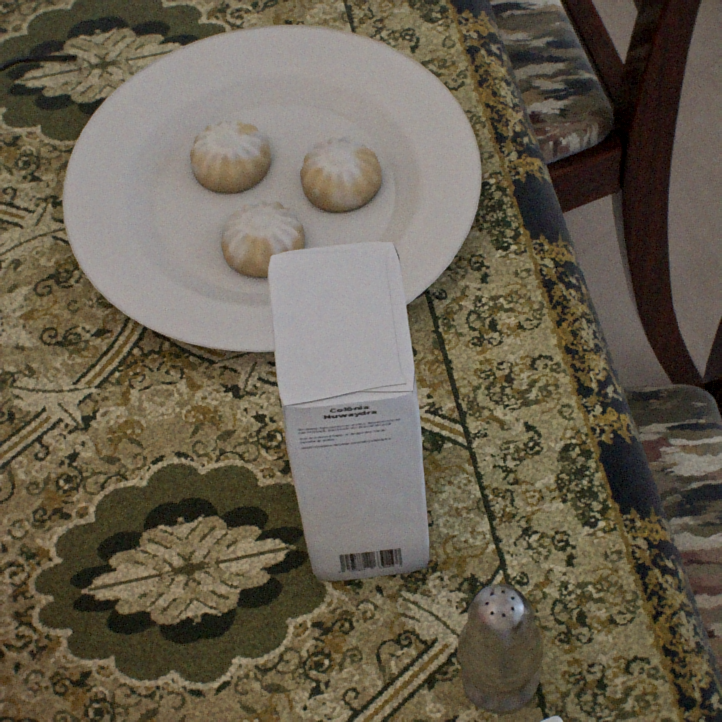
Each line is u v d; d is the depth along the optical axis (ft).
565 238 3.312
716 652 3.863
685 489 4.096
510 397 3.116
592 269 6.342
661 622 2.855
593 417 3.072
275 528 3.012
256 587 2.954
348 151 3.332
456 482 3.038
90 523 3.040
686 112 6.712
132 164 3.405
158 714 2.841
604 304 6.256
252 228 3.244
